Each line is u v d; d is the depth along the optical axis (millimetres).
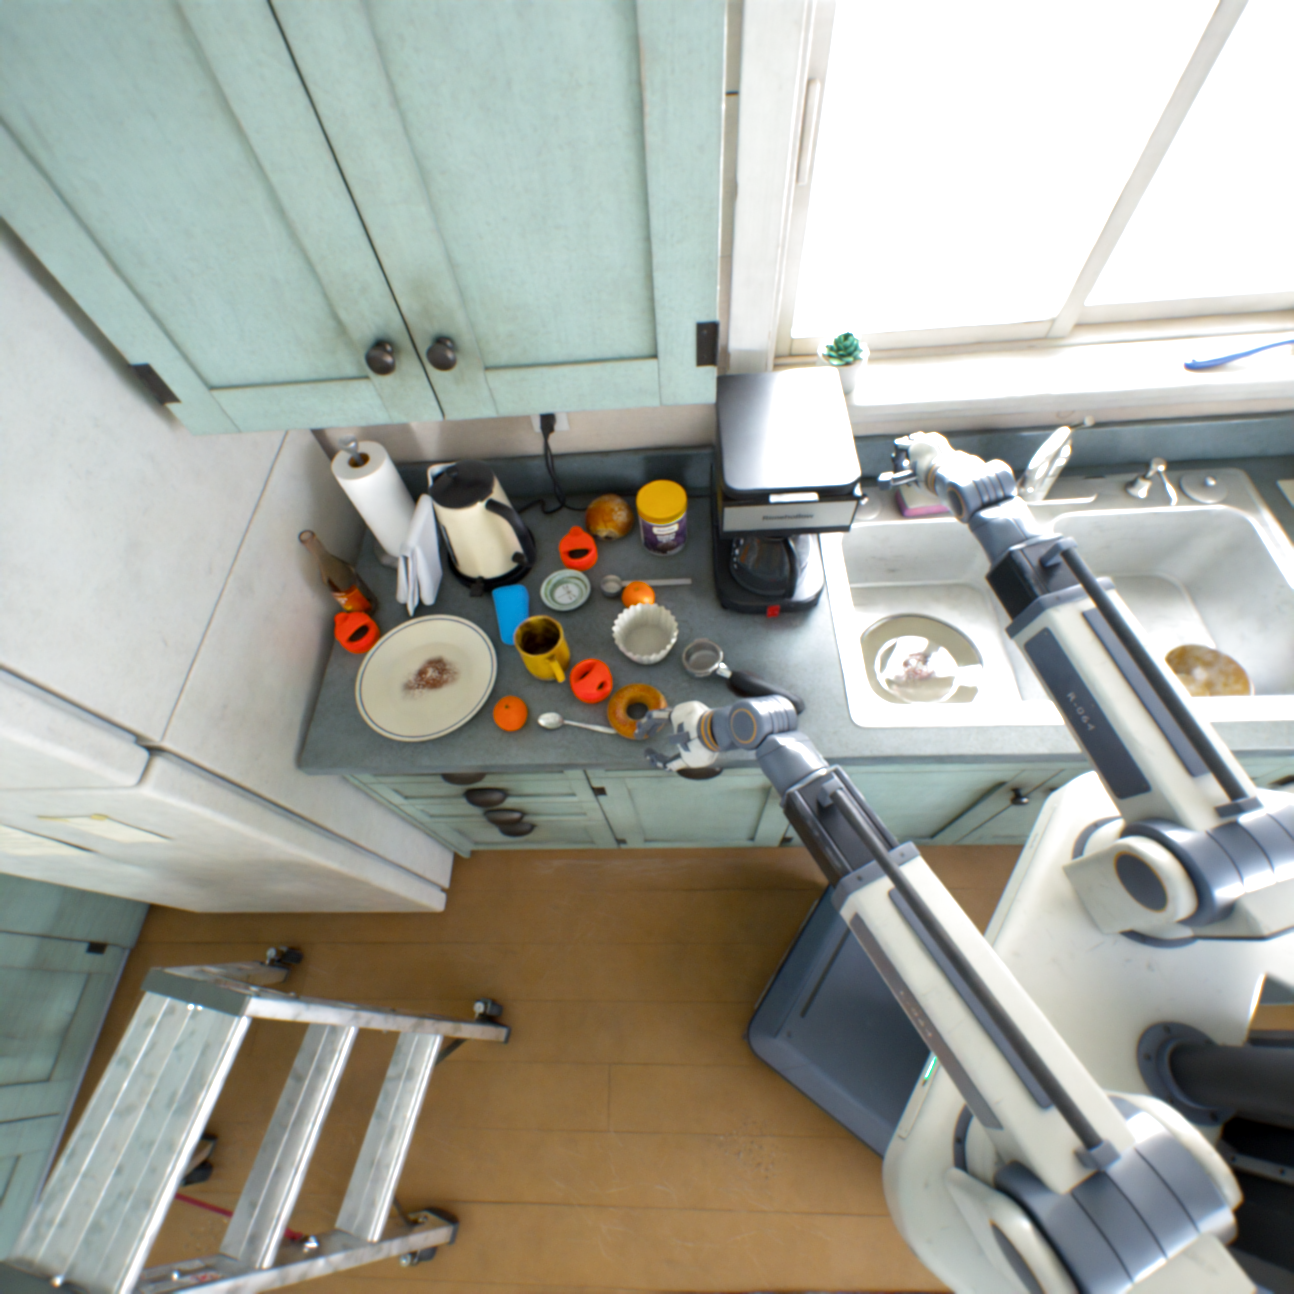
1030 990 708
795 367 1205
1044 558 741
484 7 508
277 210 638
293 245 667
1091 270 1063
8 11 512
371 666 1196
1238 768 635
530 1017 1701
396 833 1536
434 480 1178
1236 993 690
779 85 784
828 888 1626
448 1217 1470
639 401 823
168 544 883
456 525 1149
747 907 1792
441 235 657
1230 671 1219
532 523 1366
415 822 1572
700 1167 1514
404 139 578
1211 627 1303
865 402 1141
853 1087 1354
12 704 671
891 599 1421
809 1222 1448
